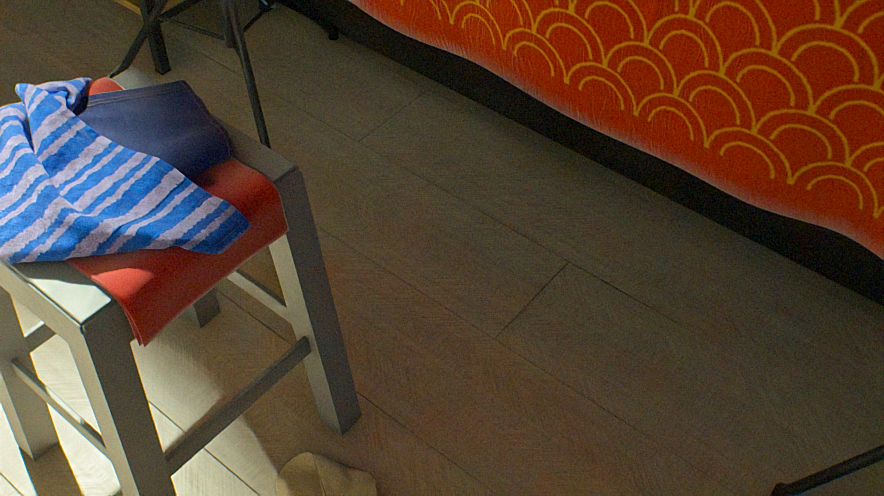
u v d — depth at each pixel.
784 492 1.214
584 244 1.550
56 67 1.902
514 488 1.250
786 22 0.974
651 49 1.119
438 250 1.545
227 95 1.832
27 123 0.981
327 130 1.757
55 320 0.896
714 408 1.331
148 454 1.000
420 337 1.423
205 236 0.911
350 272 1.515
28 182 0.911
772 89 1.031
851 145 1.031
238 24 1.595
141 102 1.063
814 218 1.126
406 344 1.415
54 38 1.971
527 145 1.720
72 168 0.953
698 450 1.285
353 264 1.526
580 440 1.298
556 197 1.627
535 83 1.275
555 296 1.475
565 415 1.326
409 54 1.857
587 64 1.196
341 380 1.243
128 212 0.916
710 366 1.380
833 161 1.056
